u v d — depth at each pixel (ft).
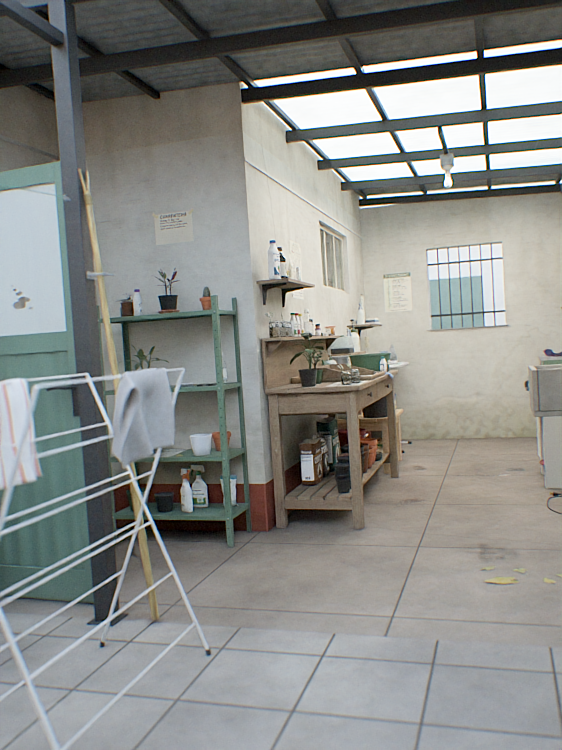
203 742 6.862
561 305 24.297
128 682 8.214
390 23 10.815
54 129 15.022
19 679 8.469
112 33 11.770
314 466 15.506
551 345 24.472
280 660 8.535
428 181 22.152
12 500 11.305
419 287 25.671
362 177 22.968
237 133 14.147
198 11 11.039
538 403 16.665
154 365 15.011
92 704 7.749
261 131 15.278
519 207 24.499
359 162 19.666
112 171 15.018
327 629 9.364
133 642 9.342
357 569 11.728
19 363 11.083
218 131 14.263
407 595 10.409
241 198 14.208
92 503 10.015
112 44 12.142
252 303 14.278
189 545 13.806
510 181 24.064
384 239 25.934
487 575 11.044
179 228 14.641
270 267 14.402
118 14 11.130
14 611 10.780
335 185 22.241
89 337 9.868
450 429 25.661
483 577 10.966
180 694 7.849
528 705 7.160
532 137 18.610
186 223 14.588
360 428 19.208
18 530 11.278
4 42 12.074
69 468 10.861
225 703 7.587
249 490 14.545
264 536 14.112
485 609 9.700
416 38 12.244
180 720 7.297
